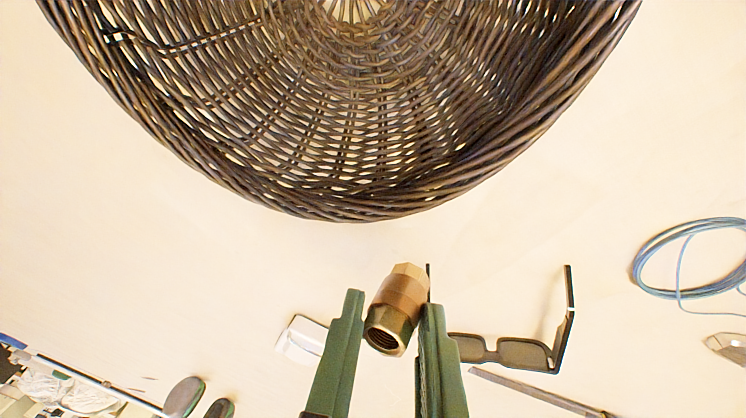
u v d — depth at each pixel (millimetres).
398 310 151
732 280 233
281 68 205
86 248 486
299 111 207
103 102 275
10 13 238
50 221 454
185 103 169
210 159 163
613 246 245
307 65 207
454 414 108
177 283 490
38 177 383
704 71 160
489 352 351
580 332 326
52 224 459
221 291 471
